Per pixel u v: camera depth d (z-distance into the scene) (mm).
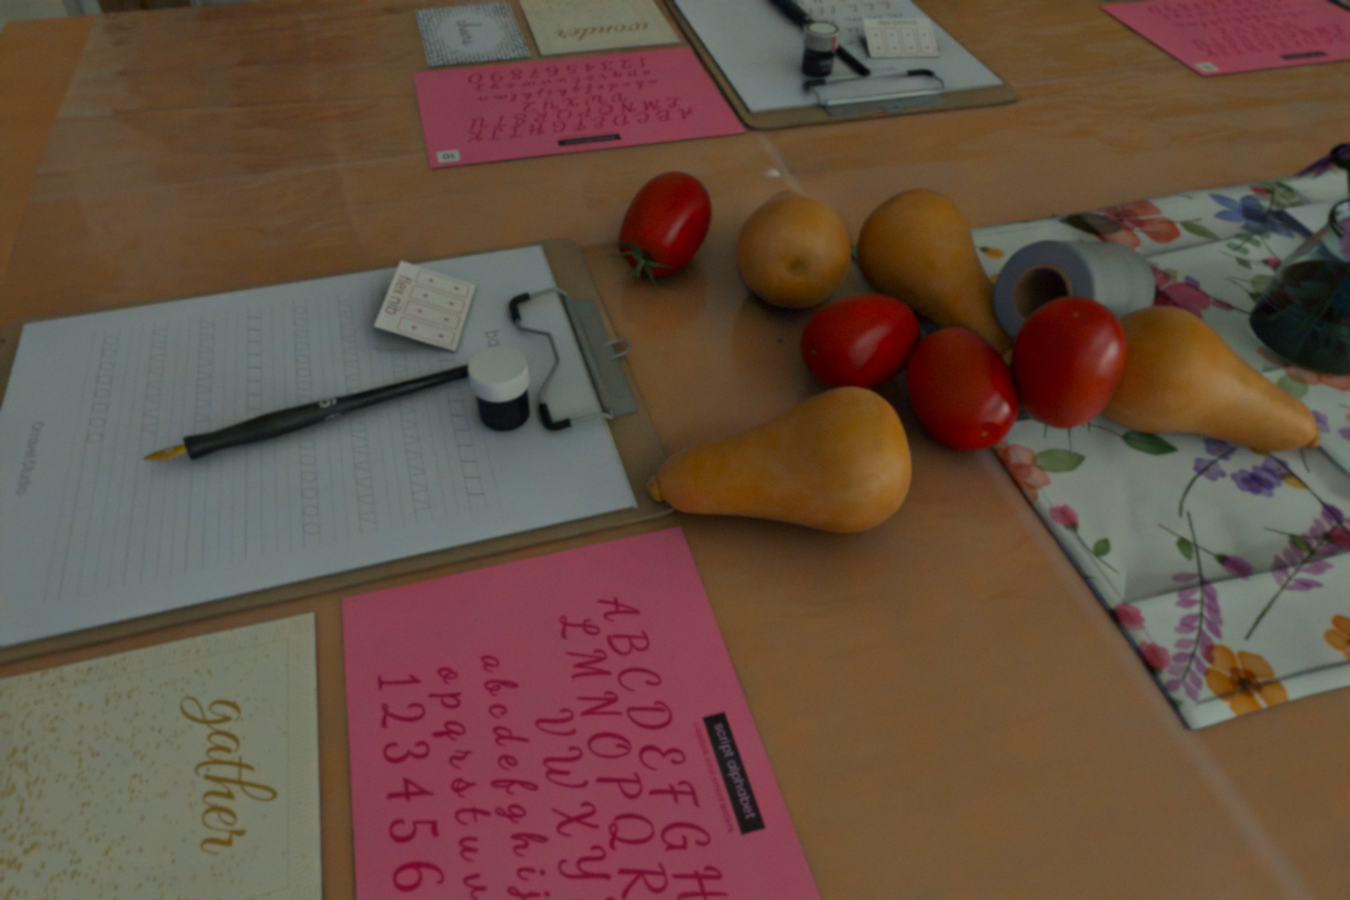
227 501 428
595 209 619
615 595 403
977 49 813
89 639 379
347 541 414
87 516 420
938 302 511
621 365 505
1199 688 378
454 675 374
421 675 374
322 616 393
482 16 833
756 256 511
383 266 563
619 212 617
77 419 463
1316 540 434
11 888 313
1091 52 815
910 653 388
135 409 469
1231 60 807
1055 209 633
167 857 321
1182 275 581
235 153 658
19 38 780
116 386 480
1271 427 452
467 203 620
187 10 829
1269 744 363
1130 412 452
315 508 427
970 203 636
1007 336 500
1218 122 728
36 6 1527
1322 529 439
